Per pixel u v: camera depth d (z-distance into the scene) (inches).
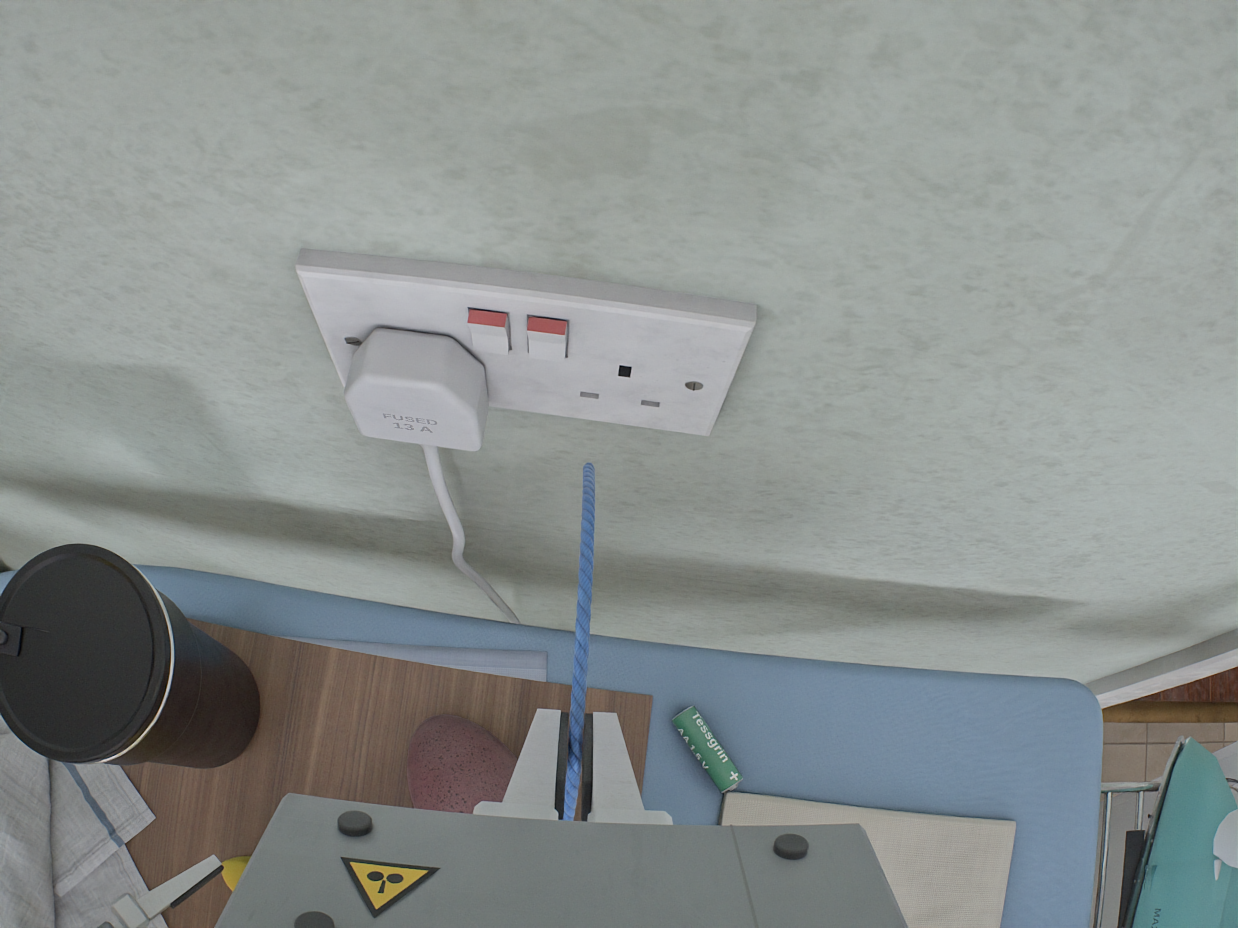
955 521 17.31
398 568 25.80
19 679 12.24
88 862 16.71
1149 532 16.70
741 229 9.88
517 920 4.90
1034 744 19.63
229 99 8.50
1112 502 15.51
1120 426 12.77
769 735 19.42
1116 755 53.60
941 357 11.77
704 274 10.79
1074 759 19.53
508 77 8.07
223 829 17.59
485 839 5.70
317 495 20.48
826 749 19.37
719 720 19.48
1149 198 8.12
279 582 30.22
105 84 8.22
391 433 13.28
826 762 19.26
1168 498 15.02
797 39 7.22
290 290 12.10
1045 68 6.92
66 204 10.36
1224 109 6.71
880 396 13.02
